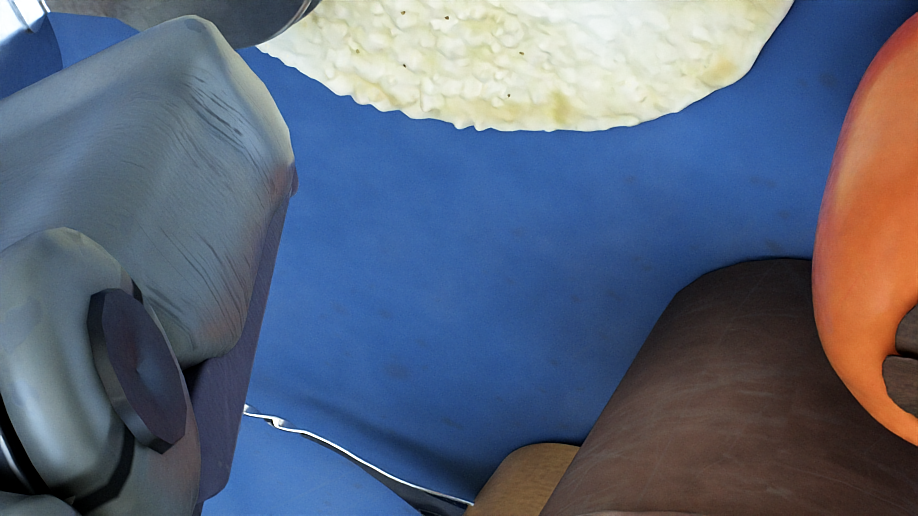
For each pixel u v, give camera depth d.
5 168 0.075
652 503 0.310
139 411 0.055
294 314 0.449
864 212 0.253
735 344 0.342
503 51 0.346
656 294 0.390
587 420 0.439
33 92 0.087
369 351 0.450
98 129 0.075
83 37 0.392
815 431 0.318
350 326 0.444
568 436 0.447
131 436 0.055
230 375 0.070
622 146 0.356
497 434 0.459
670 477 0.314
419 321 0.431
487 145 0.371
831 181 0.270
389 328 0.439
